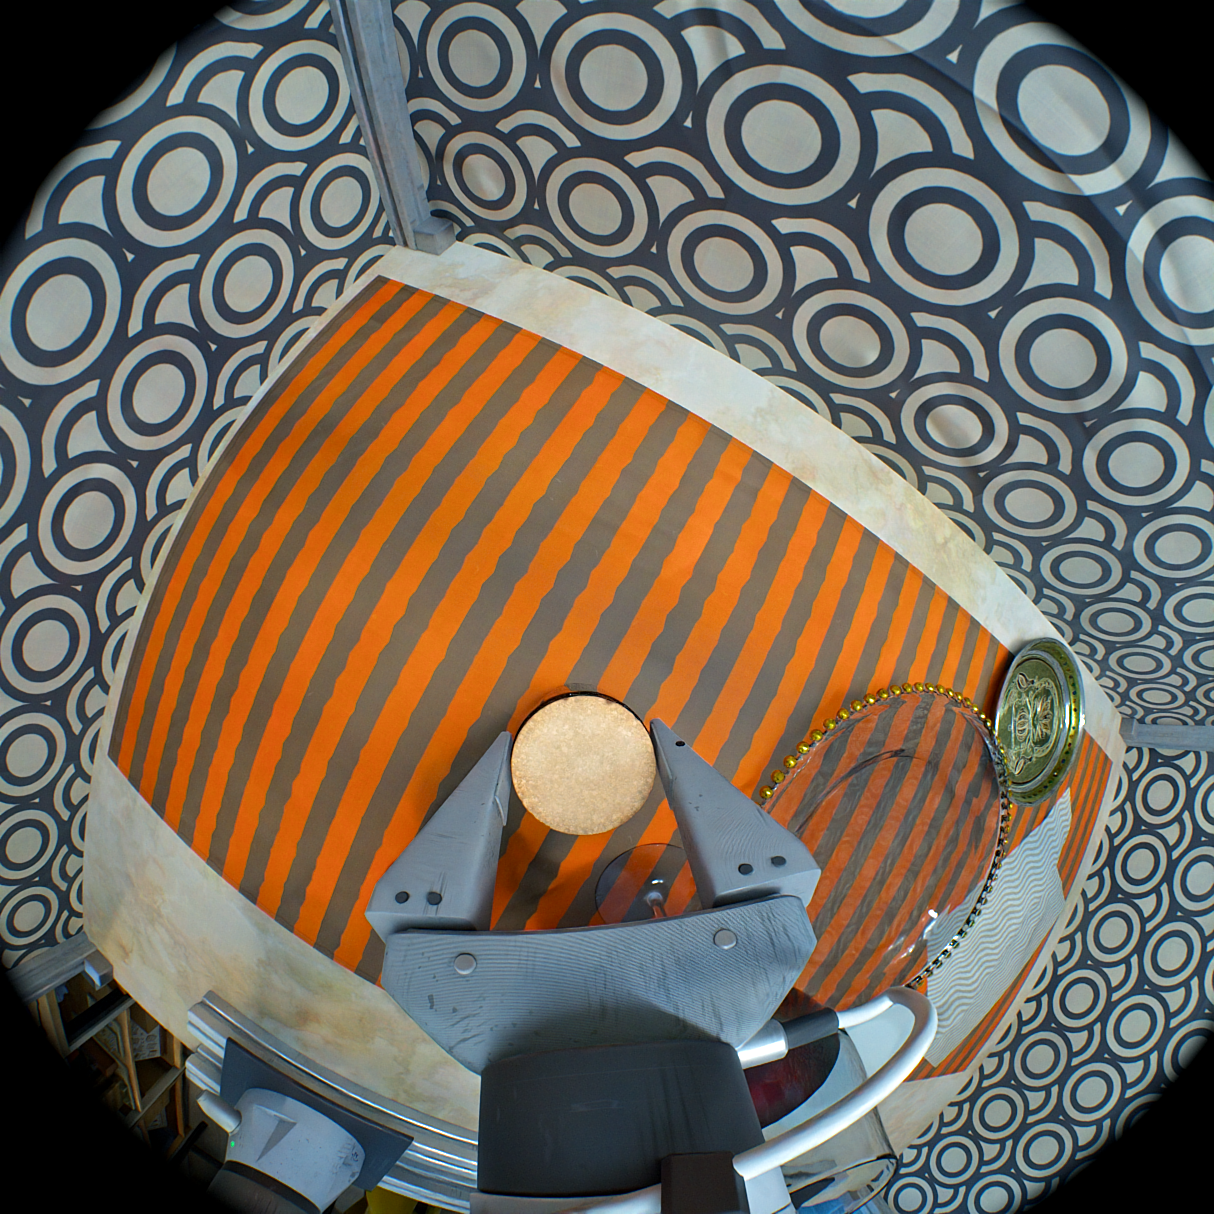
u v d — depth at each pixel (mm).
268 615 244
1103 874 312
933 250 152
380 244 277
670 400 308
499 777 165
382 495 267
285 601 247
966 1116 220
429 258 298
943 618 324
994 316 162
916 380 241
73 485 127
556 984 77
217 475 246
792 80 101
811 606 304
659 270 268
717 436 310
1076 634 336
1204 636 182
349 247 250
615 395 302
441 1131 183
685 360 317
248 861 215
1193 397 91
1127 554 213
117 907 168
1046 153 64
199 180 95
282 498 255
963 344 193
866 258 182
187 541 236
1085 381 149
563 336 304
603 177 204
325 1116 142
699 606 291
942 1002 275
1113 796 360
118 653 209
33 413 77
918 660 314
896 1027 262
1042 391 178
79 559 150
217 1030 147
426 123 177
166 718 216
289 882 219
